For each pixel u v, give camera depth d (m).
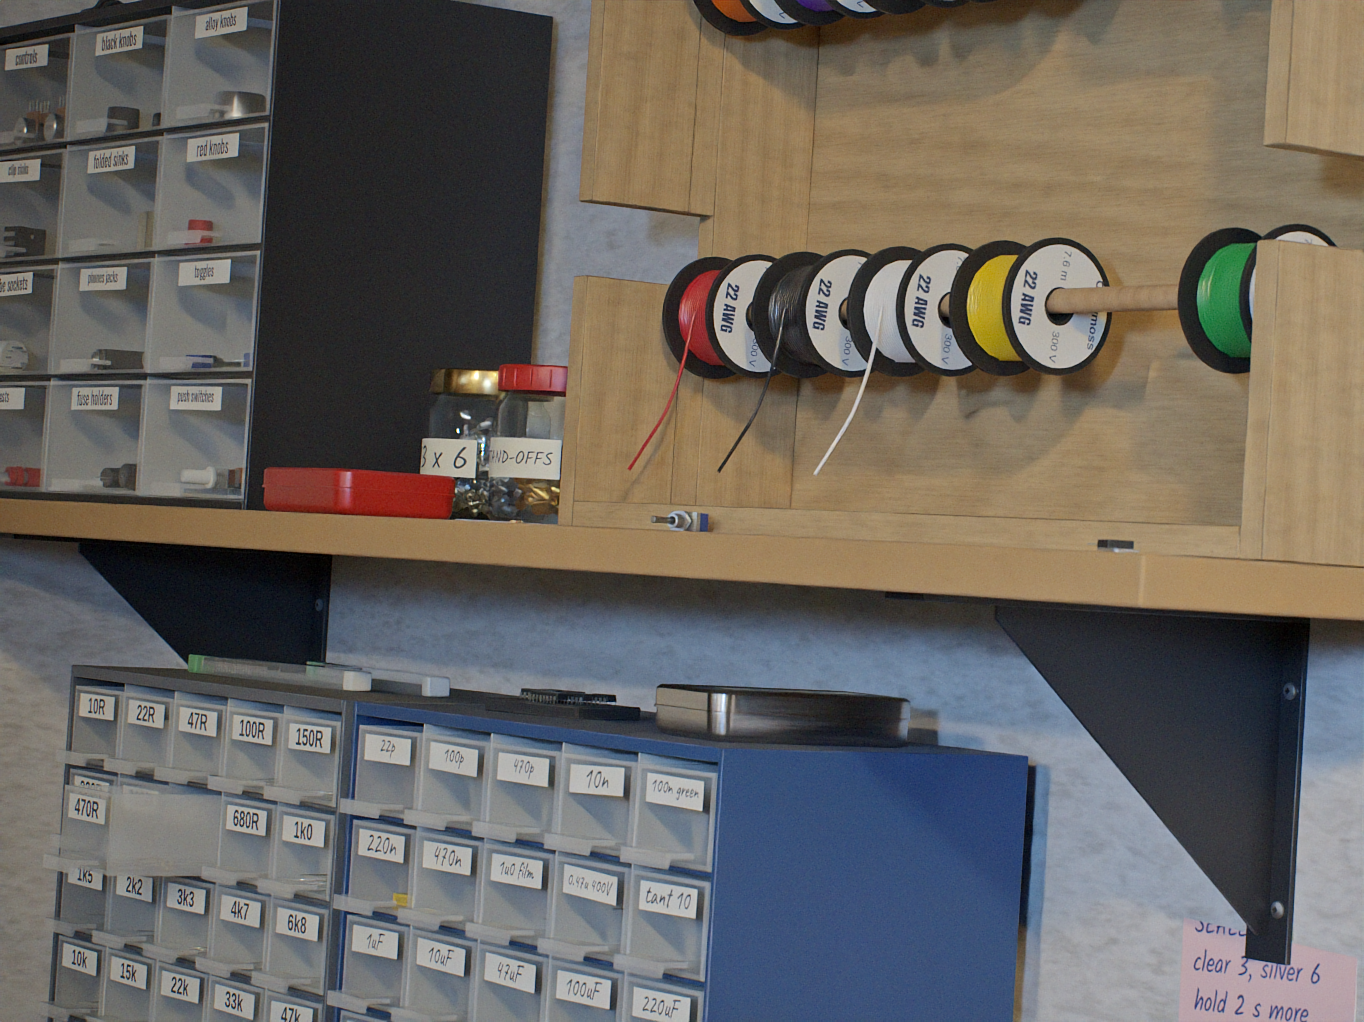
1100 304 1.461
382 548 1.629
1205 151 1.516
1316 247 1.314
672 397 1.645
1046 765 1.589
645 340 1.680
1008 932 1.564
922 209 1.665
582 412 1.661
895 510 1.666
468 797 1.673
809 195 1.734
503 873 1.597
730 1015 1.478
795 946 1.497
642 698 1.840
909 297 1.529
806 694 1.538
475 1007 1.610
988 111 1.632
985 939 1.556
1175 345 1.523
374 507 1.696
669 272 1.847
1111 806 1.554
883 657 1.686
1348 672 1.448
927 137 1.666
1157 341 1.532
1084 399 1.566
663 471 1.687
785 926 1.494
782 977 1.493
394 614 2.040
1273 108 1.311
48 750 2.198
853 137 1.710
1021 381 1.601
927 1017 1.538
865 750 1.527
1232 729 1.457
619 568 1.478
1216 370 1.502
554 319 1.930
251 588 2.082
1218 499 1.496
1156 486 1.526
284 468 1.744
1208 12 1.521
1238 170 1.500
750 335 1.650
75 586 2.207
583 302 1.663
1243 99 1.500
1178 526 1.335
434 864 1.642
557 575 1.910
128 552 2.037
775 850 1.491
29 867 2.192
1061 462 1.576
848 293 1.555
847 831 1.512
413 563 2.028
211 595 2.067
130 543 2.026
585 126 1.671
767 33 1.719
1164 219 1.534
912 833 1.532
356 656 2.071
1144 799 1.432
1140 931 1.534
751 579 1.405
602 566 1.488
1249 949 1.477
